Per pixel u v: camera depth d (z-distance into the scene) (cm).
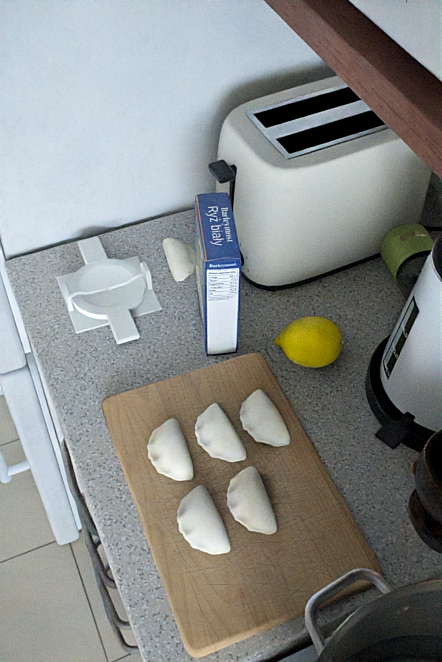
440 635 60.4
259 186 86.2
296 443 81.1
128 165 100.0
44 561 169.0
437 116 41.1
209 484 77.9
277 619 69.0
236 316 85.8
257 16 92.0
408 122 42.6
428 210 108.7
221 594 70.4
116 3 83.7
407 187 93.8
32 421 130.7
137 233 105.2
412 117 42.1
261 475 78.6
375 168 88.6
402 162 90.1
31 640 157.9
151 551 74.2
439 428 79.8
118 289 97.0
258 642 69.2
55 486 148.4
